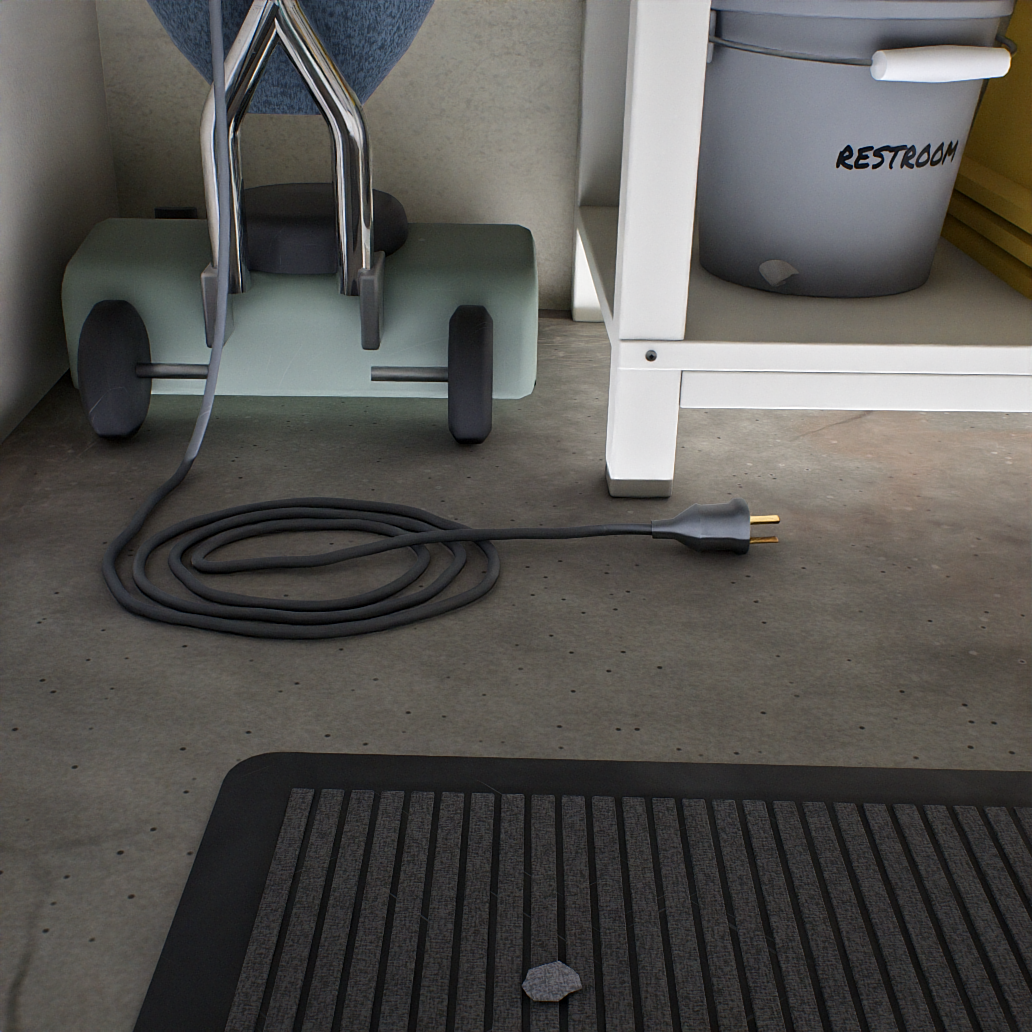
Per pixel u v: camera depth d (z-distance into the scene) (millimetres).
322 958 428
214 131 781
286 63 807
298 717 565
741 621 650
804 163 788
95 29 1038
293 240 849
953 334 761
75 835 490
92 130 1033
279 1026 401
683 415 915
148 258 871
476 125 1084
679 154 696
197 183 1100
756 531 745
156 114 1075
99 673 594
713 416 914
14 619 637
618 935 440
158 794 514
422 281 864
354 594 667
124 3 1038
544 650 620
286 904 452
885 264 820
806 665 613
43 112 918
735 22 776
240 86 769
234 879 464
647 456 771
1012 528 756
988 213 914
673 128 690
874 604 668
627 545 725
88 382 798
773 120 785
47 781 520
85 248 884
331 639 625
